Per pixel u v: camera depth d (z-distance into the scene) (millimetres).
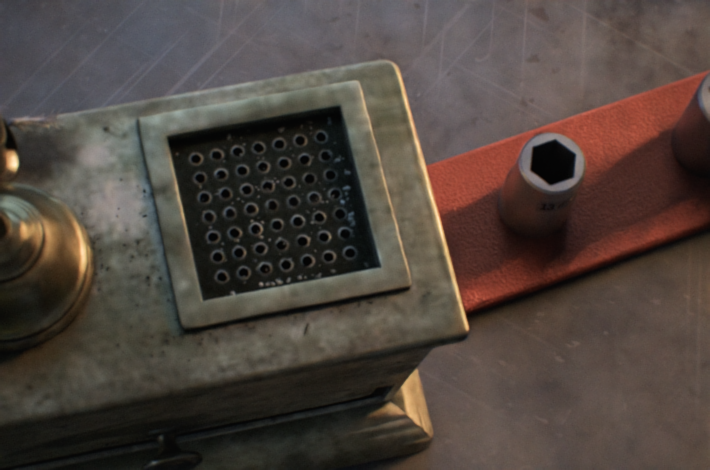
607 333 607
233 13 638
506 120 632
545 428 593
